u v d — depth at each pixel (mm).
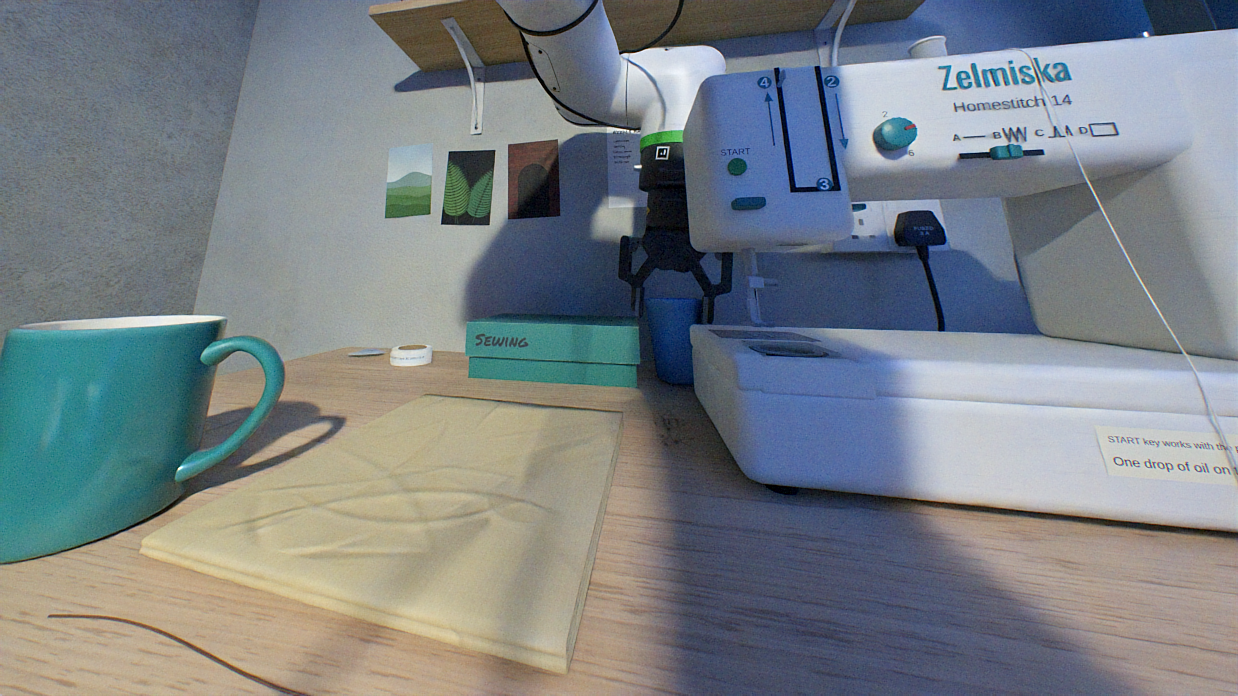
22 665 115
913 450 196
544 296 640
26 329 172
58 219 596
